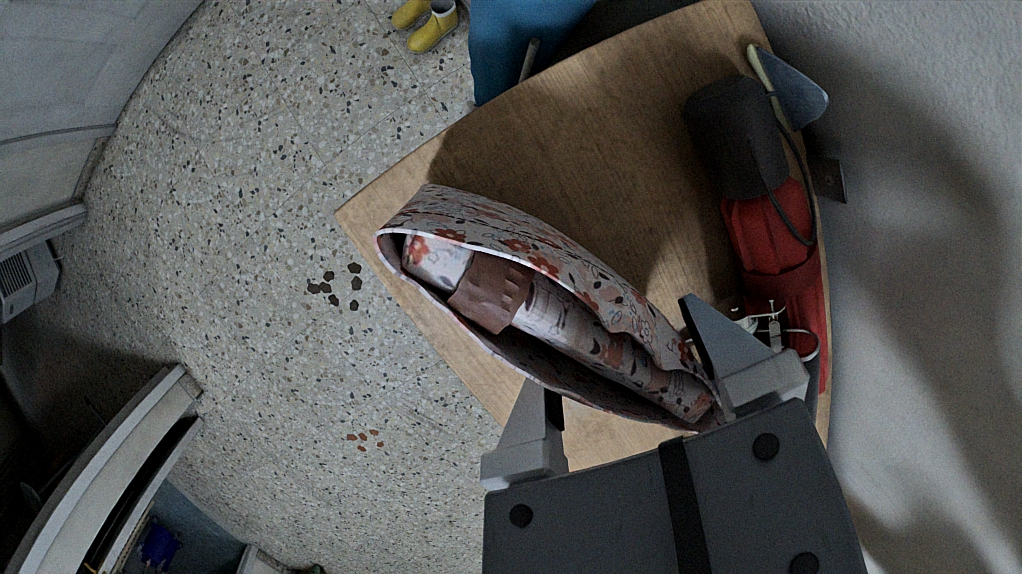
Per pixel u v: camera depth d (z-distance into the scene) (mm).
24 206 439
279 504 1588
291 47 868
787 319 179
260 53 850
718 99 132
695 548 53
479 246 83
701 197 191
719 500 62
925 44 68
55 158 516
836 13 108
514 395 224
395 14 852
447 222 90
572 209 185
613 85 163
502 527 82
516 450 106
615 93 165
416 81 984
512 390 222
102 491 548
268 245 1099
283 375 1291
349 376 1327
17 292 532
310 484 1538
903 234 143
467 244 82
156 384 1046
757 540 52
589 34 403
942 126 83
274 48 855
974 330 99
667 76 164
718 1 148
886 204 149
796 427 62
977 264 89
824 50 133
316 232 1112
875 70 108
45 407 1128
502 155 171
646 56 159
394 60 948
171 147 888
